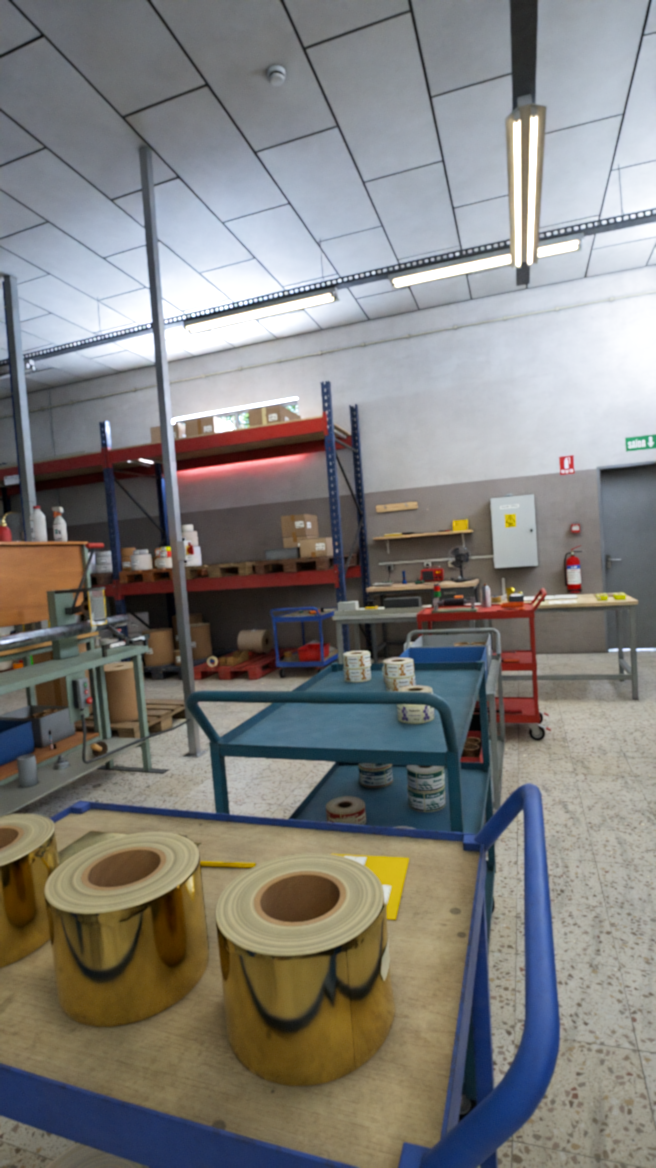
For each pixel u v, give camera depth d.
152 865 0.644
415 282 4.722
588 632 6.256
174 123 3.473
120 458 6.606
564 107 3.556
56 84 3.102
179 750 3.993
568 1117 1.222
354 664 1.905
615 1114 1.218
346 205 4.466
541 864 0.573
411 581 6.830
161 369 3.724
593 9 2.865
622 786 2.880
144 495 7.906
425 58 3.126
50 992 0.588
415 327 6.597
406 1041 0.499
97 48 2.901
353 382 6.873
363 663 1.909
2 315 5.862
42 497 8.469
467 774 1.960
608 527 6.260
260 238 4.846
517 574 6.446
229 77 3.162
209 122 3.490
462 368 6.468
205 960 0.610
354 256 5.265
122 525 8.056
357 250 5.162
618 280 5.907
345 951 0.467
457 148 3.890
